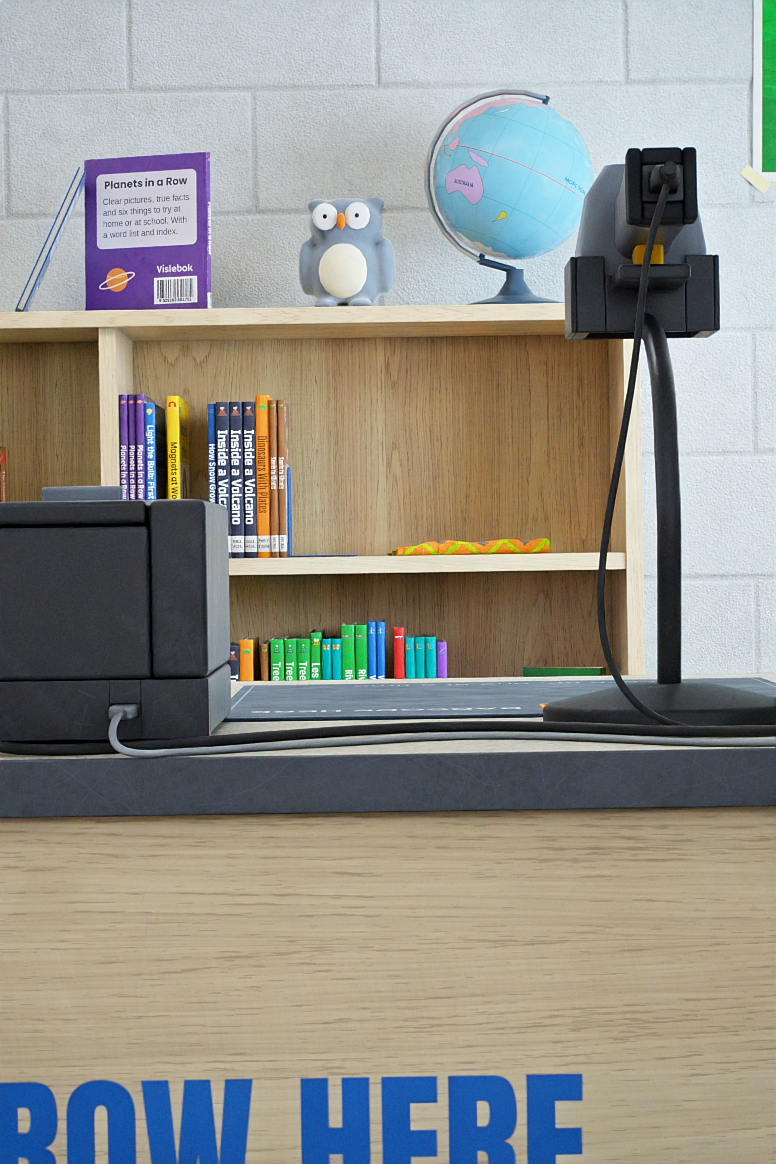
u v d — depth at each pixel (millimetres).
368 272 4403
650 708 1344
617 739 1270
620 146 4616
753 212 4616
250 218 4618
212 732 1390
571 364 4592
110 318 4288
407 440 4594
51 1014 1239
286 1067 1239
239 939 1238
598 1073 1239
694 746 1243
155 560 1303
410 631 4598
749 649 4626
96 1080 1239
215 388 4593
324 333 4487
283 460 4332
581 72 4614
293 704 1592
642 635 4305
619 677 1330
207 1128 1239
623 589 4369
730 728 1278
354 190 4617
